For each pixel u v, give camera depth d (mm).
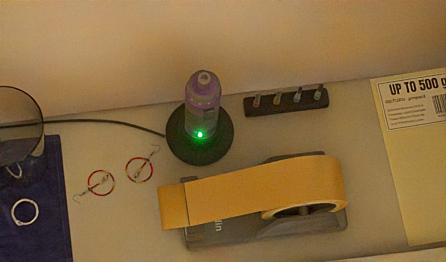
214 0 1008
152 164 1176
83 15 1000
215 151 1169
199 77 1007
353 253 1149
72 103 1245
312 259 1146
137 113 1194
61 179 1167
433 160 1183
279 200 1053
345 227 1138
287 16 1073
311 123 1194
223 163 1178
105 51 1098
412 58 1257
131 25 1039
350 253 1149
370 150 1186
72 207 1159
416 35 1181
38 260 1138
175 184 1099
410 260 1132
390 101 1203
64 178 1167
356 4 1067
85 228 1152
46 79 1154
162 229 1088
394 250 1151
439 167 1181
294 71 1243
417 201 1168
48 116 1196
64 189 1164
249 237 1131
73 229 1151
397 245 1153
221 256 1145
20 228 1149
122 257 1143
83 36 1050
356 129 1193
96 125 1188
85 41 1063
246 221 1135
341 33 1142
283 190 1054
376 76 1220
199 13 1034
